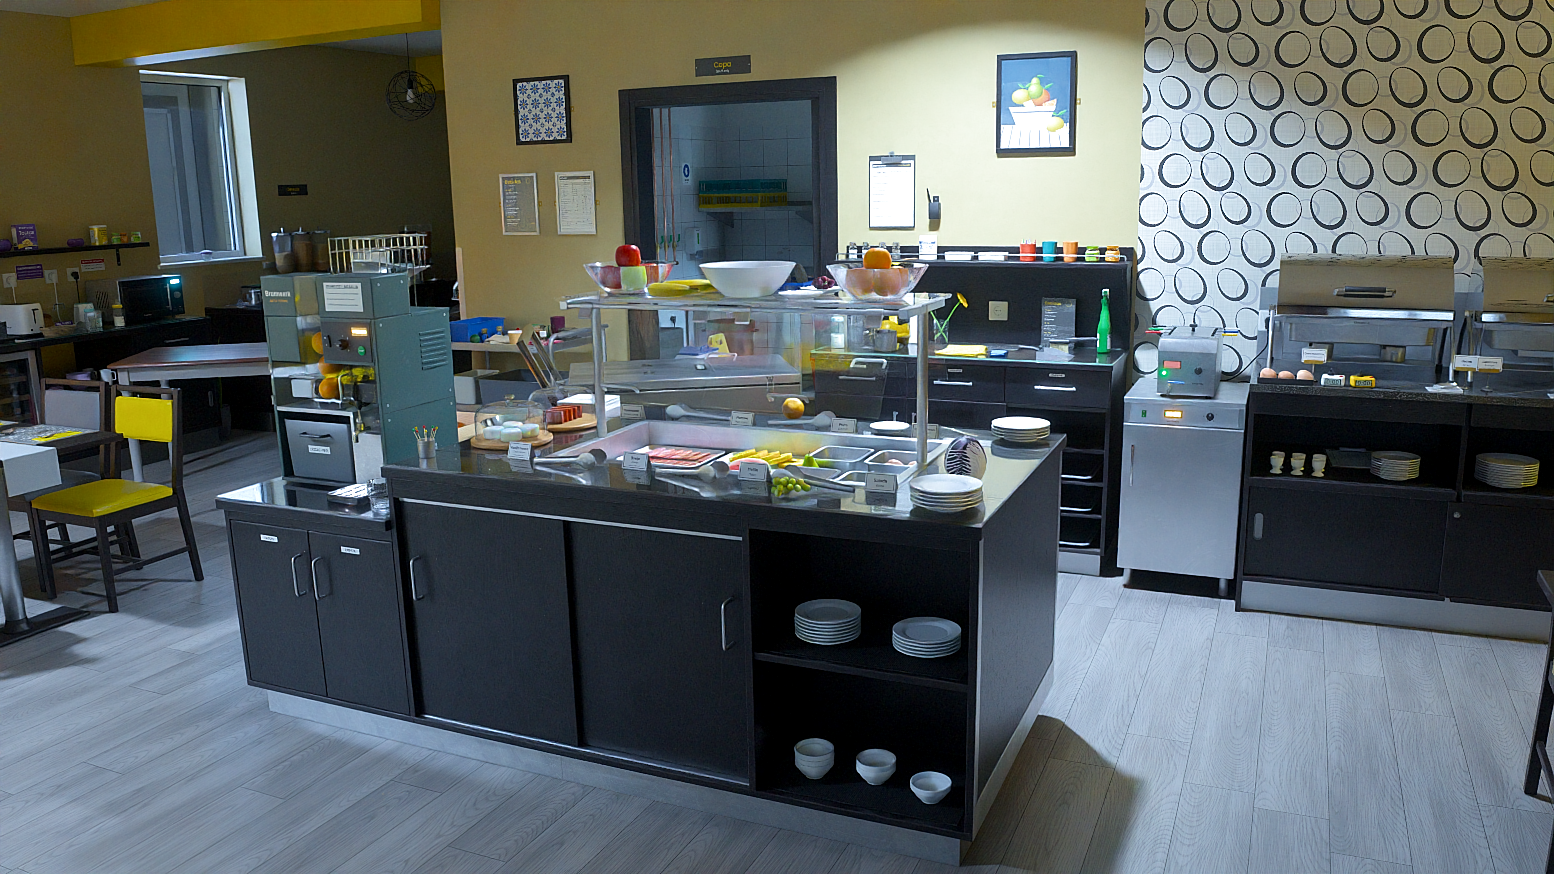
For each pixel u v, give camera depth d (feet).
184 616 15.126
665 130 26.757
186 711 12.272
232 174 28.288
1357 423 15.557
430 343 11.942
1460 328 14.797
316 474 12.003
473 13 19.947
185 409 24.645
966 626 9.924
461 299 21.301
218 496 21.321
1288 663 12.978
